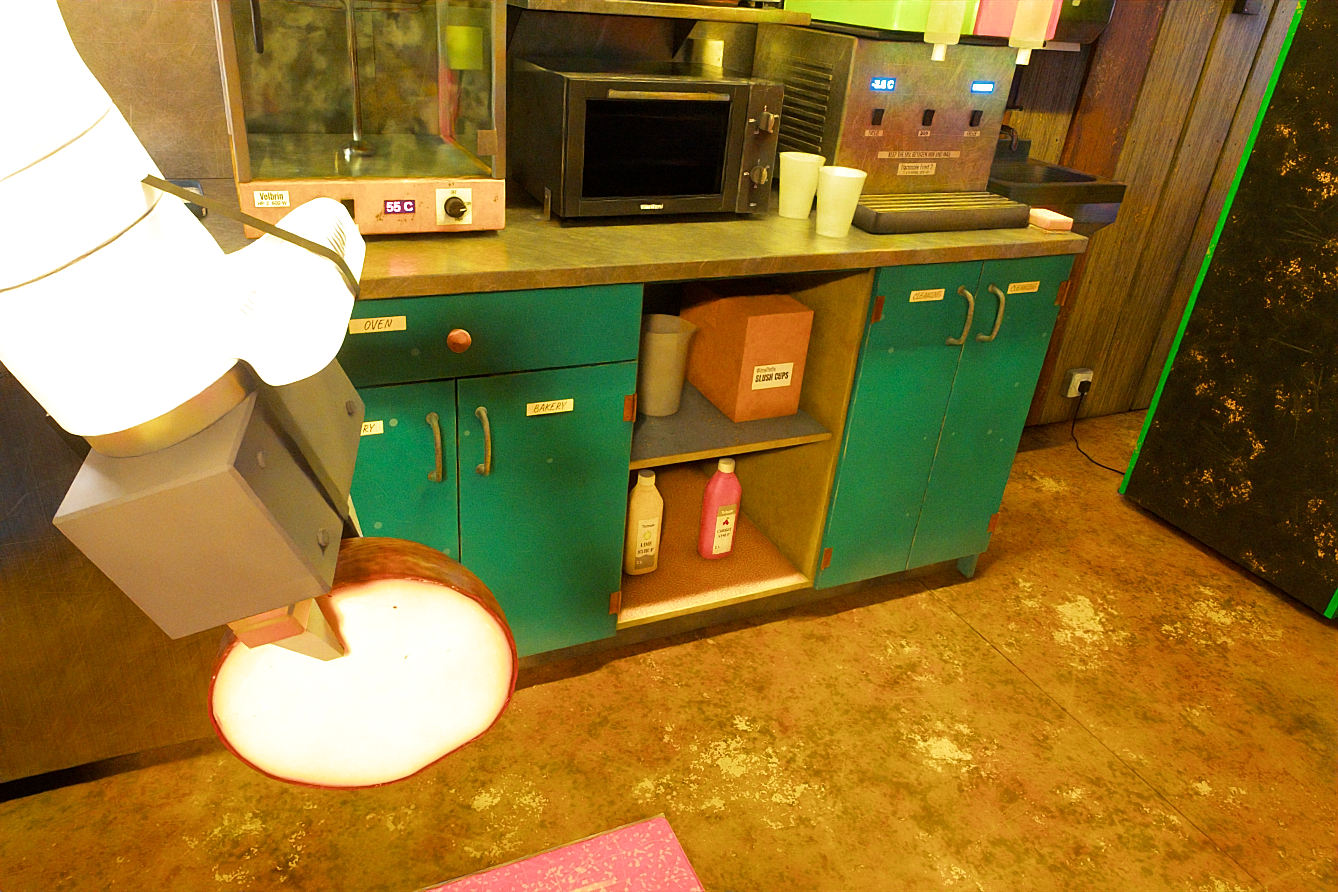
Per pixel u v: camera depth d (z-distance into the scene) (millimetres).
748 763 1738
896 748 1800
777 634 2087
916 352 1881
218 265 297
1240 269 2335
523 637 1798
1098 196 2312
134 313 271
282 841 1514
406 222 1504
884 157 1899
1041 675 2027
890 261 1719
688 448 1822
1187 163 2911
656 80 1623
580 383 1588
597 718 1813
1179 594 2348
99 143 259
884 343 1834
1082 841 1632
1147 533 2610
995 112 1963
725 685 1925
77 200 254
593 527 1744
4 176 241
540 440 1608
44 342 266
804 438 1912
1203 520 2510
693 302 2046
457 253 1479
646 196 1705
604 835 487
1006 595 2289
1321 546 2236
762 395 1940
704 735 1794
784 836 1595
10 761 1509
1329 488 2203
